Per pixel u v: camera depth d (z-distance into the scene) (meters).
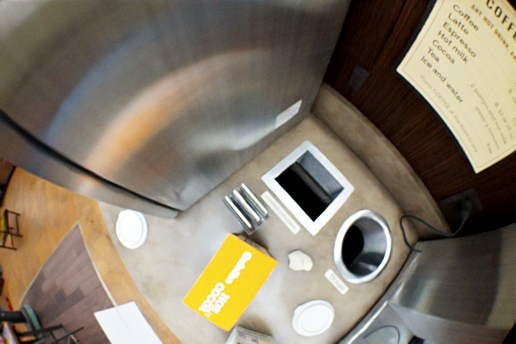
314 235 0.342
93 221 1.173
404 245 0.314
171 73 0.114
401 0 0.112
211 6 0.087
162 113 0.137
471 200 0.152
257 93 0.213
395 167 0.315
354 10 0.192
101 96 0.084
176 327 0.259
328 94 0.368
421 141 0.239
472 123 0.114
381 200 0.364
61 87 0.056
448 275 0.135
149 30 0.075
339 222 0.350
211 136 0.219
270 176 0.391
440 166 0.217
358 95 0.321
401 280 0.252
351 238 0.578
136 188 0.183
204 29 0.101
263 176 0.391
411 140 0.261
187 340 0.247
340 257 0.317
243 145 0.308
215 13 0.094
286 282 0.306
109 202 0.160
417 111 0.217
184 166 0.227
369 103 0.308
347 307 0.272
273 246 0.336
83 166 0.106
